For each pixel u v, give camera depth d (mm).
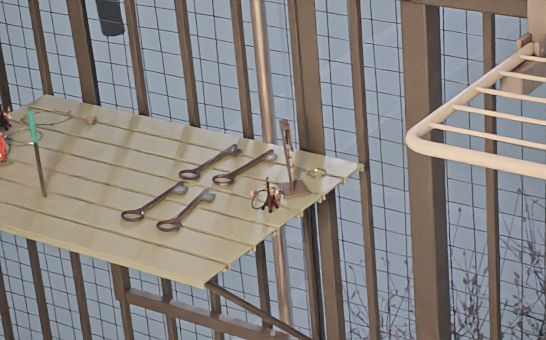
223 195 2181
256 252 2499
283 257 2537
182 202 2174
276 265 2546
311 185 2187
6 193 2247
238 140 2350
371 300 2392
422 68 2131
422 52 2120
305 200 2145
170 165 2288
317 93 2244
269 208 2120
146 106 2520
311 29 2201
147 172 2276
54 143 2397
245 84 2363
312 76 2236
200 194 2169
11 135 2440
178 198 2184
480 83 1861
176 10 2380
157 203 2169
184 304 2646
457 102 1817
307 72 2238
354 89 2236
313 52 2216
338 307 2414
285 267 2547
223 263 2007
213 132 2386
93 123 2451
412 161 2210
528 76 1869
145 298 2679
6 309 2984
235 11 2309
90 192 2226
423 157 2195
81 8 2463
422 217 2243
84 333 2860
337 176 2210
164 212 2148
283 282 2557
